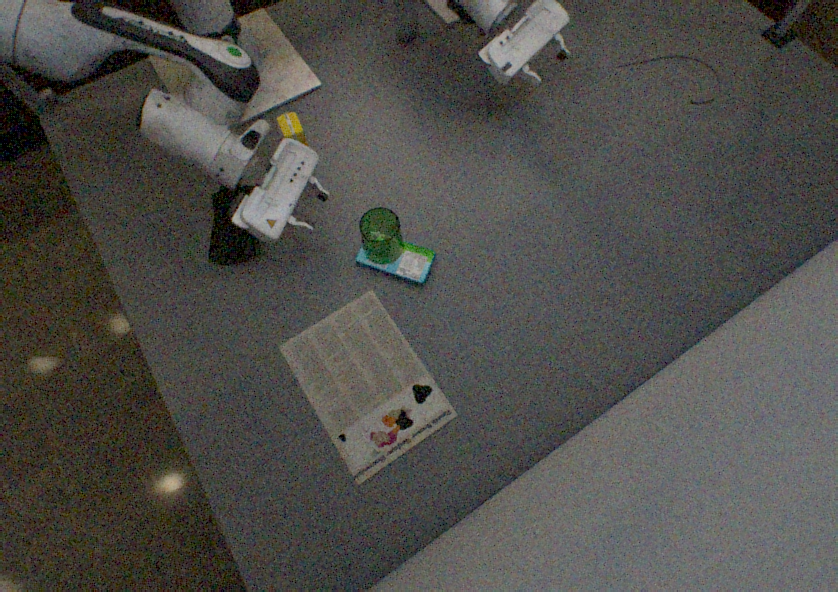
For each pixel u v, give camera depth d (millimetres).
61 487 1469
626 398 797
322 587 719
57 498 1457
